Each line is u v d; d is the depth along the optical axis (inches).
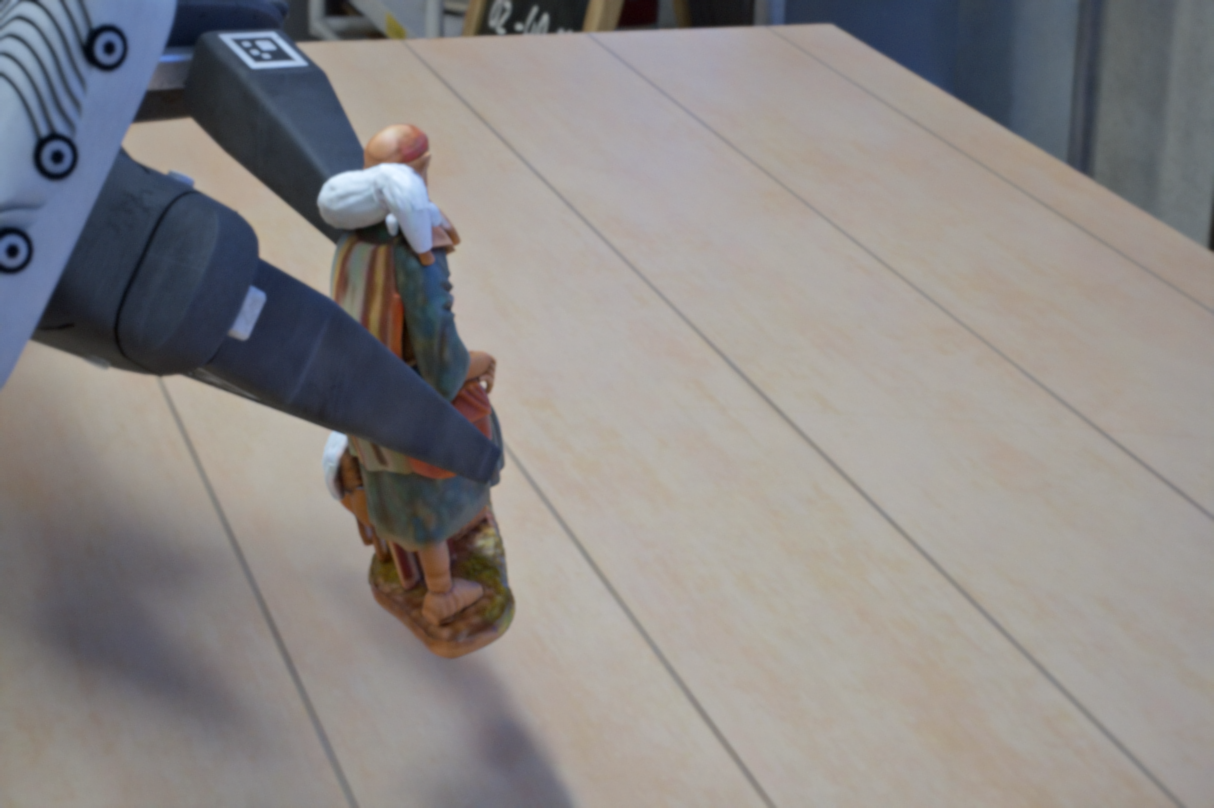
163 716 31.42
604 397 41.36
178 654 32.91
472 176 52.29
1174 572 35.84
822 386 42.02
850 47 62.85
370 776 30.21
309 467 38.50
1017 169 53.63
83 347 23.35
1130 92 115.12
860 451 39.55
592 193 51.42
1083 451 39.76
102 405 40.56
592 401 41.19
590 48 62.17
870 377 42.45
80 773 30.13
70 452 38.81
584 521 36.94
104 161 21.17
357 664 32.76
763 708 31.94
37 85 20.85
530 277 46.66
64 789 29.79
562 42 62.65
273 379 24.01
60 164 20.91
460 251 47.91
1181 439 40.30
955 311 45.50
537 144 54.52
